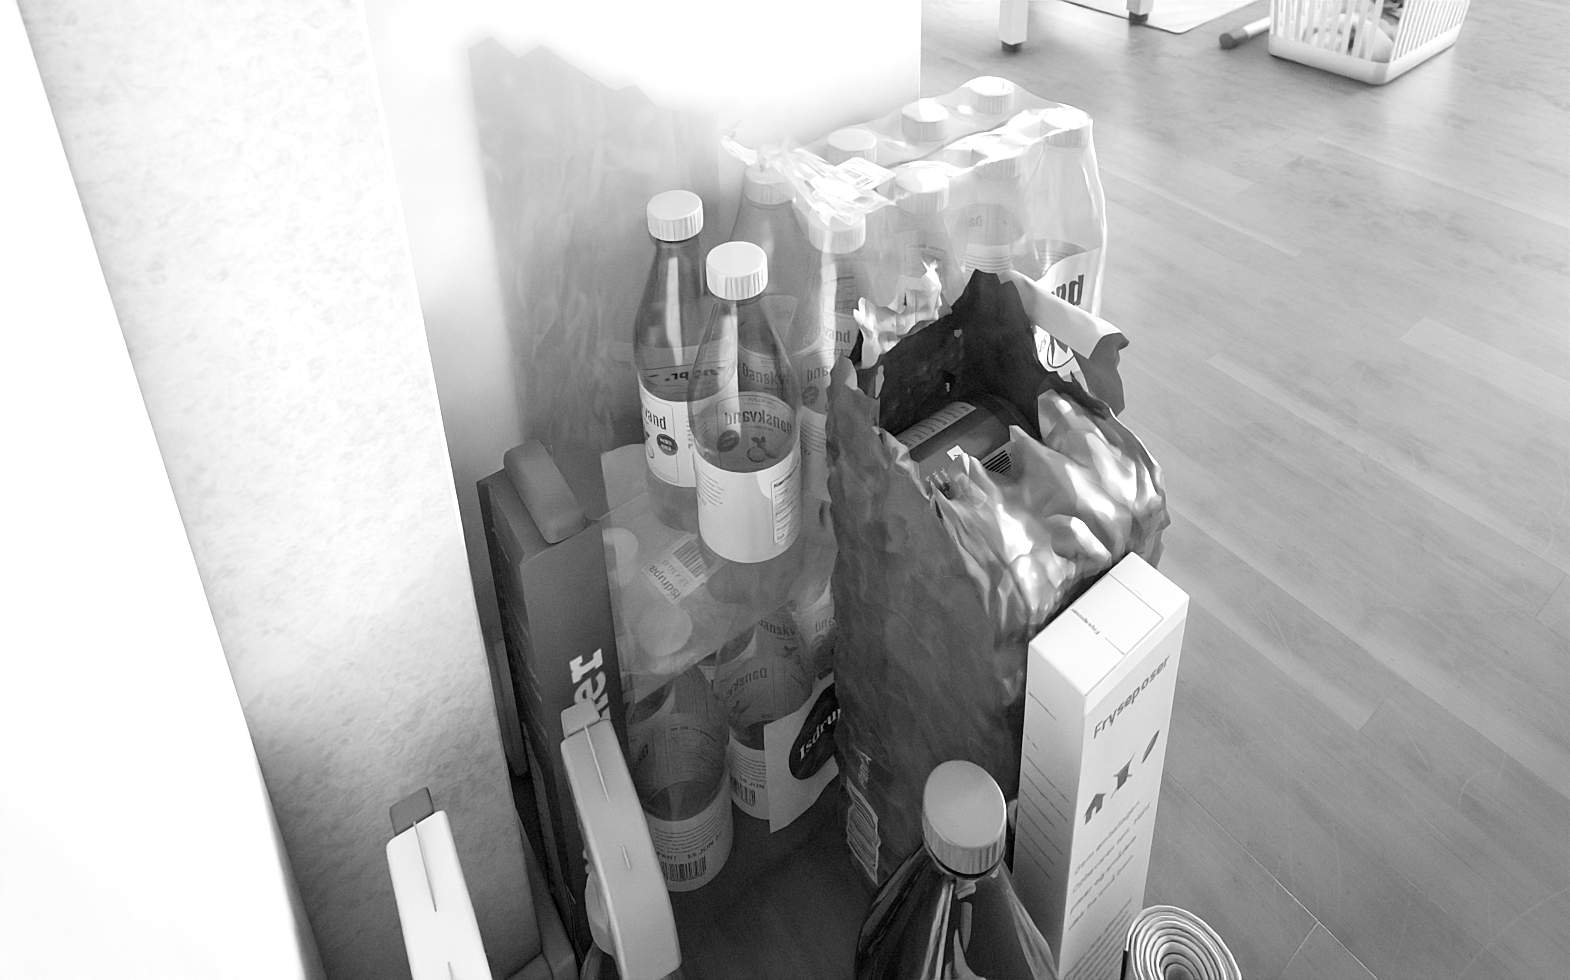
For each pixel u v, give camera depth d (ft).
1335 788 2.140
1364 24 5.436
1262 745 2.230
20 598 0.435
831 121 2.185
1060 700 1.338
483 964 1.168
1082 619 1.395
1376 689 2.338
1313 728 2.260
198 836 0.718
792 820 2.011
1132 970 1.438
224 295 1.149
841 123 2.205
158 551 0.911
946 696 1.566
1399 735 2.238
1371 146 4.838
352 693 1.397
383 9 1.544
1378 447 3.037
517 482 1.564
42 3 0.973
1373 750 2.210
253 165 1.129
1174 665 1.460
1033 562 1.420
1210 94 5.474
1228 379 3.345
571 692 1.568
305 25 1.122
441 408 1.795
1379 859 2.013
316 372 1.240
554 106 1.767
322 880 1.452
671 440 1.898
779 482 1.724
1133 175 4.667
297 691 1.344
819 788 2.052
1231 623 2.511
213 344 1.156
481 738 1.561
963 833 1.195
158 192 1.079
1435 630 2.471
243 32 1.086
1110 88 5.603
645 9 1.825
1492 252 3.969
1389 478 2.924
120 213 1.062
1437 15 5.823
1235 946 1.888
